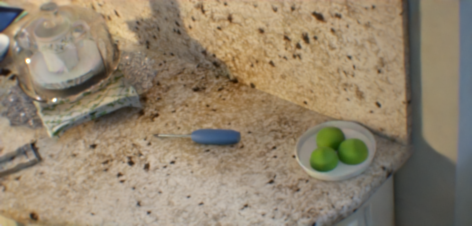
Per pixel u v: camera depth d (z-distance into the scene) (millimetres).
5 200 1389
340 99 1375
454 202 1364
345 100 1368
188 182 1354
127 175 1390
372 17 1213
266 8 1362
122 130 1484
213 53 1538
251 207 1288
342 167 1317
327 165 1309
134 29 1670
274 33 1387
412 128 1328
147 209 1321
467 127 1290
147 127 1479
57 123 1462
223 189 1328
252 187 1321
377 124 1349
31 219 1360
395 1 1163
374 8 1200
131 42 1700
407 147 1336
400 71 1241
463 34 1158
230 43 1485
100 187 1378
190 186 1346
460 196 1372
